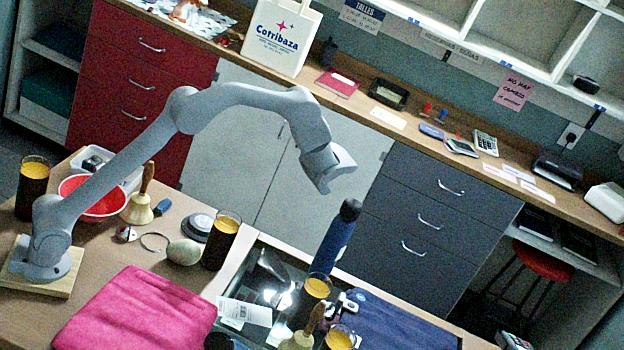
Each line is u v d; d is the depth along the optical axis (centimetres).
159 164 288.6
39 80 298.8
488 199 256.1
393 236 274.6
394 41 282.9
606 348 258.3
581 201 266.0
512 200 253.8
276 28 250.5
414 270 279.5
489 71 278.4
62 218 117.1
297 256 160.3
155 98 274.0
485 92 282.8
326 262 149.5
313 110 121.9
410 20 250.5
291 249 161.8
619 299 266.3
